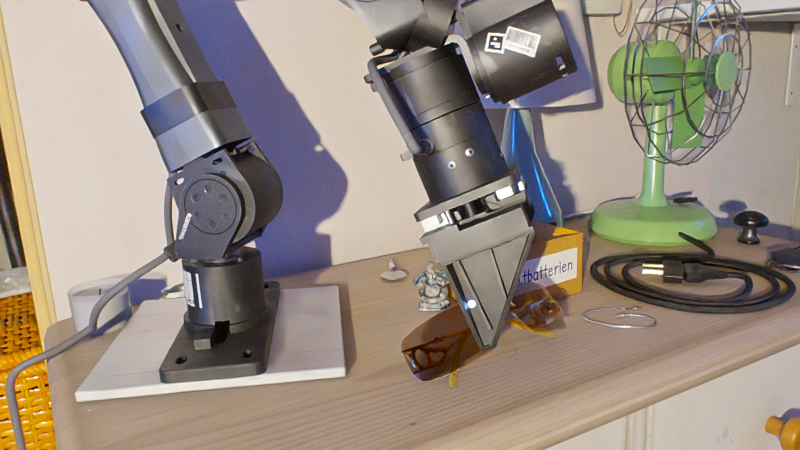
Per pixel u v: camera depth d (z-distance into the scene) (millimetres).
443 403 442
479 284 458
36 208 611
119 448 404
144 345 535
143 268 505
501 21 432
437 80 446
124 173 643
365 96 757
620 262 721
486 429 414
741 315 568
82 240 636
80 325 583
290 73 708
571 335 542
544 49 425
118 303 588
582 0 848
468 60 447
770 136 1168
